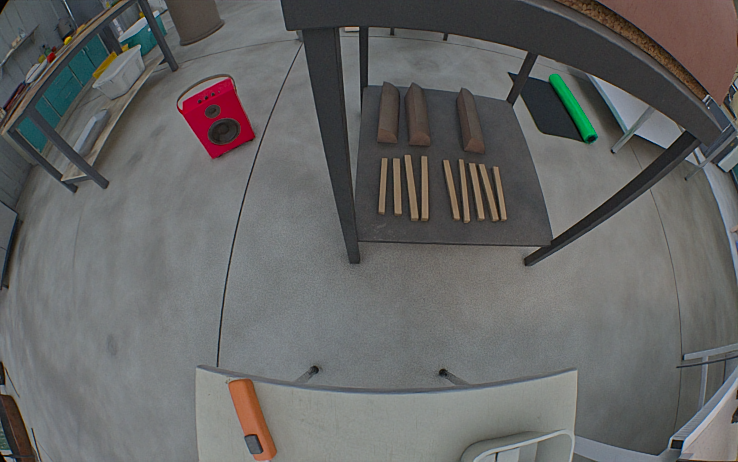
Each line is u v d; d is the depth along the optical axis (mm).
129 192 1104
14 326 616
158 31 1184
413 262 995
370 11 190
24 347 590
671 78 162
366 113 1018
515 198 882
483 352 866
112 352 770
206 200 1082
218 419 258
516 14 171
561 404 269
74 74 1372
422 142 944
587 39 169
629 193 453
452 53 1574
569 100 1344
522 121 1322
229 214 1056
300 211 1066
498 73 1509
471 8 177
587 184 1173
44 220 1021
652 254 1018
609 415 706
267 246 1006
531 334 886
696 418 147
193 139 1234
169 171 1151
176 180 1127
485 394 283
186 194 1095
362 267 984
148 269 944
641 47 176
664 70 168
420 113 927
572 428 250
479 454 199
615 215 1106
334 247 1011
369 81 1397
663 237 1065
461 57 1559
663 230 1085
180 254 979
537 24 175
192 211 1060
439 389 293
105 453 519
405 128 989
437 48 1592
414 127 911
